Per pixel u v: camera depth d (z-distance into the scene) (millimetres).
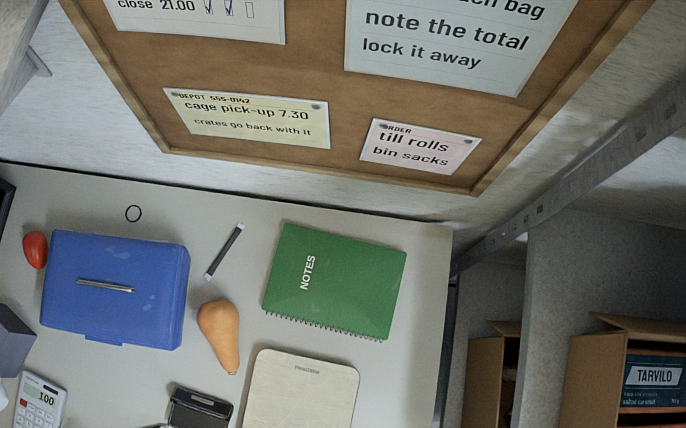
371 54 405
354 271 831
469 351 952
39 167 896
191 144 657
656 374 565
